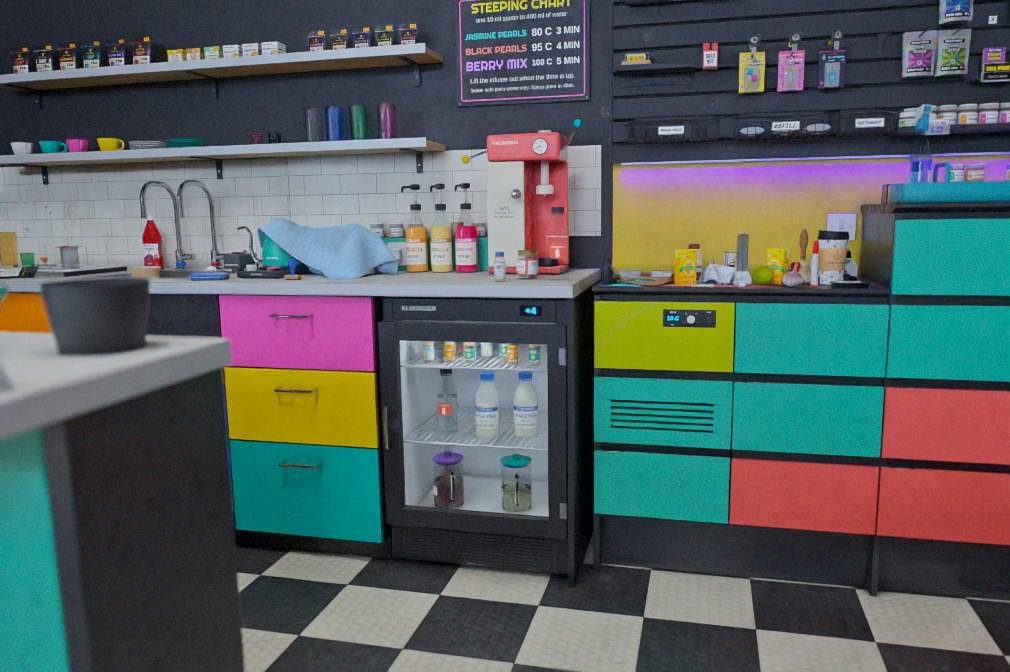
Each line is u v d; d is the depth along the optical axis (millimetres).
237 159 3059
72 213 3285
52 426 988
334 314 2408
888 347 2142
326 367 2443
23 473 1012
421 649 2036
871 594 2273
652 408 2394
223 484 1317
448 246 2691
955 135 2426
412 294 2311
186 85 3071
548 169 2549
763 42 2537
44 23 3184
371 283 2341
